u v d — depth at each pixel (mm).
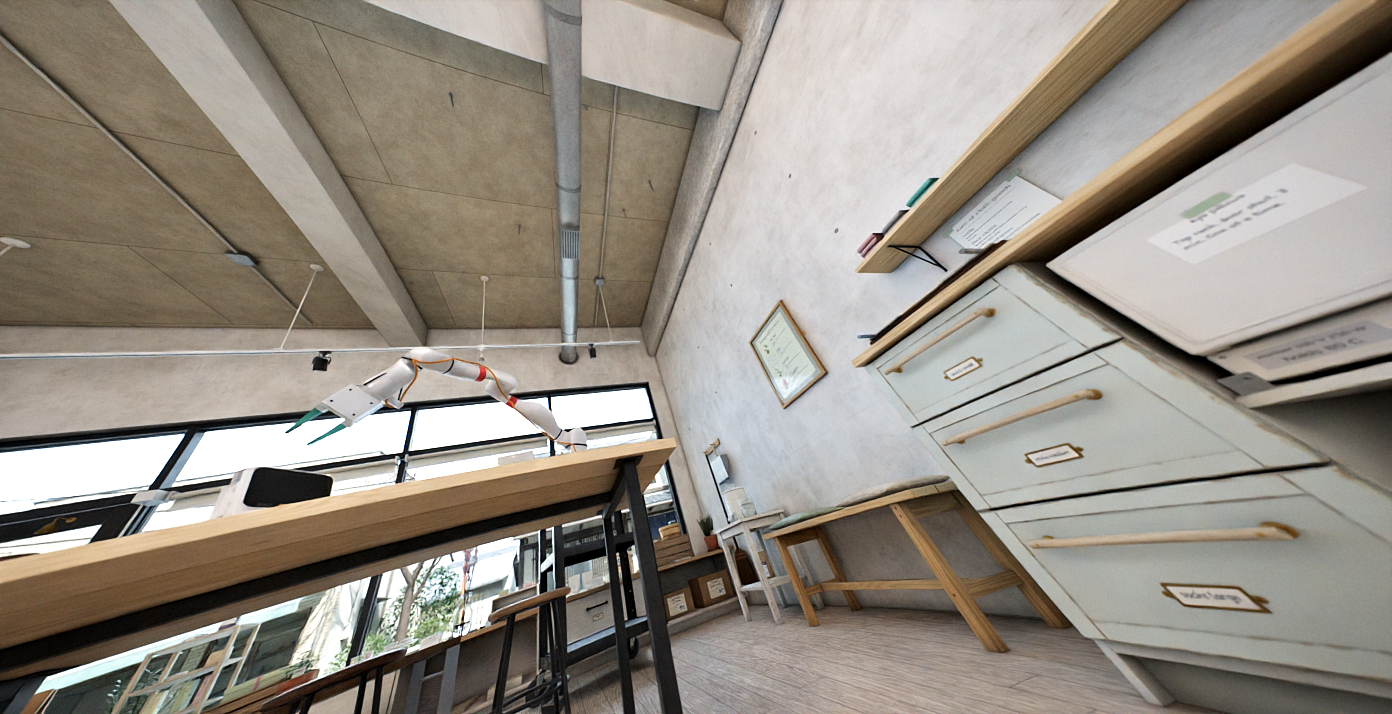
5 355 2568
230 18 2186
